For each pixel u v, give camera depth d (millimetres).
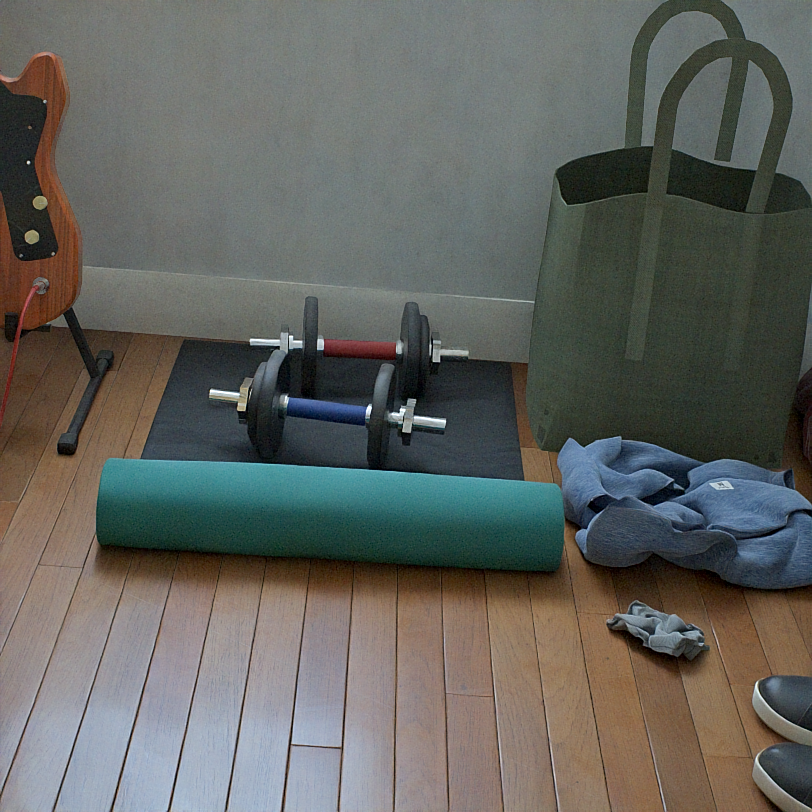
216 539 2031
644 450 2305
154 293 2692
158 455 2301
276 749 1718
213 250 2673
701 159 2503
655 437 2402
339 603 1994
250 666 1855
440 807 1653
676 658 1947
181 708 1770
